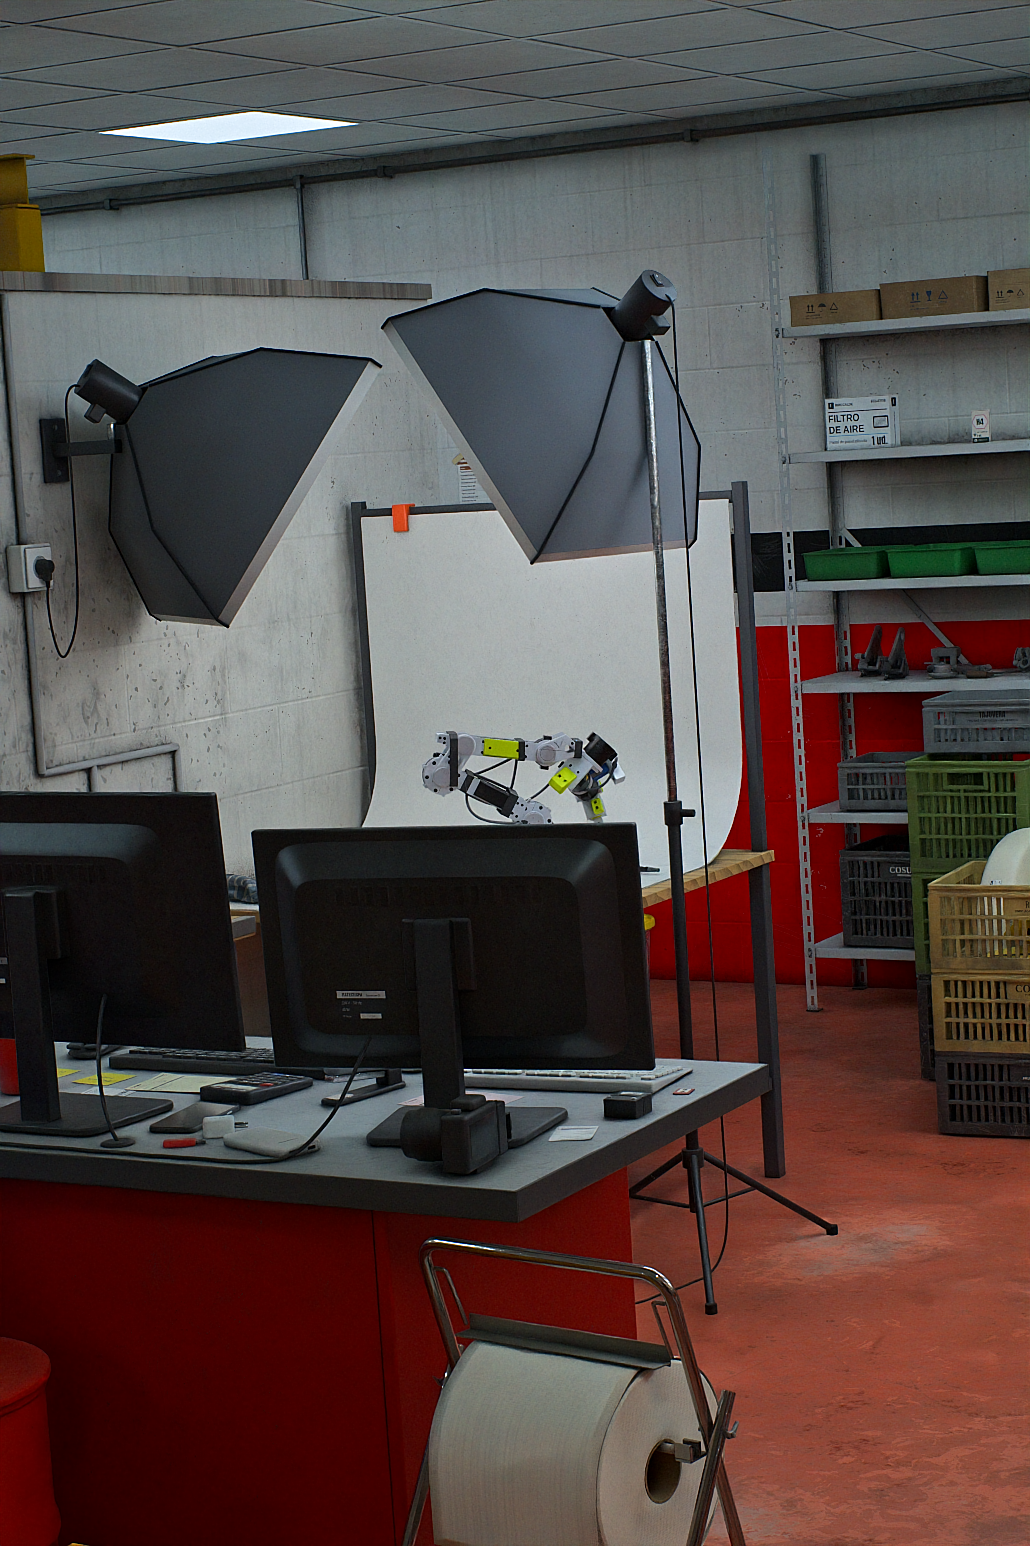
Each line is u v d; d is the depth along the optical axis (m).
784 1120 7.737
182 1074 4.494
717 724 7.076
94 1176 3.990
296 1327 3.905
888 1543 4.767
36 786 6.465
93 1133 4.110
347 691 7.552
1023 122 8.882
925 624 9.237
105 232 10.589
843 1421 5.367
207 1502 4.015
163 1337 4.017
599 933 3.871
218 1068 4.476
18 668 6.412
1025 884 7.541
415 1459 3.874
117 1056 4.572
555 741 6.560
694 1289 6.258
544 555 6.192
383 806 7.511
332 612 7.492
